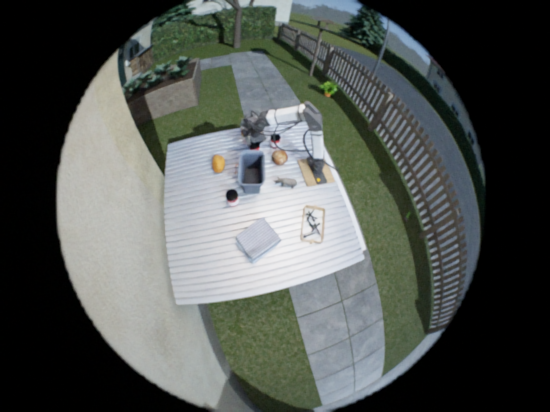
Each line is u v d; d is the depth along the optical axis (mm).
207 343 1048
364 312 1541
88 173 321
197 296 772
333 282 1689
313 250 927
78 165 245
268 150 1169
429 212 1827
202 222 935
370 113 2713
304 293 1628
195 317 1085
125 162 627
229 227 940
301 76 3341
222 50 4051
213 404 309
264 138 1042
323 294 1632
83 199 288
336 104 2962
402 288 1658
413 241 1945
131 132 673
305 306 1571
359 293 1641
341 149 2446
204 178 1051
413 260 1821
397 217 2075
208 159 1110
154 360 318
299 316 1524
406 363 885
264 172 932
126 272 489
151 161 969
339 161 2341
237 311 1503
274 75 3239
